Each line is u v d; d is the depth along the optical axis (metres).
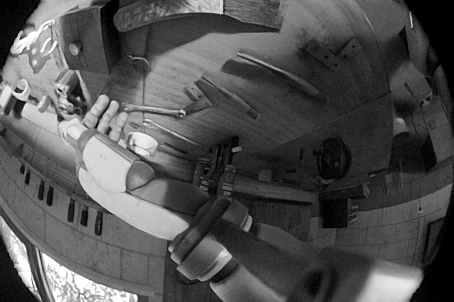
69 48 0.059
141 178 0.070
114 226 0.390
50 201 0.210
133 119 0.325
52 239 0.175
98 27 0.061
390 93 0.094
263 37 0.118
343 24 0.062
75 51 0.068
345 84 0.136
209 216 0.068
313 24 0.082
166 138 0.416
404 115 0.578
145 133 0.410
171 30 0.117
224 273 0.056
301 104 0.206
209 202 0.079
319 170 0.295
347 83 0.133
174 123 0.327
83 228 0.307
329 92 0.162
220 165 0.360
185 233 0.064
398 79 0.388
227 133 0.341
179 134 0.380
